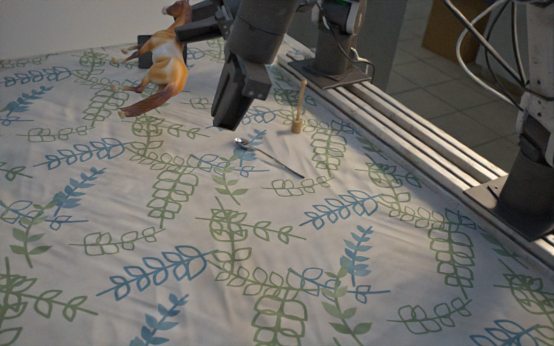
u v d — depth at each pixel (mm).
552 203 853
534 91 770
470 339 710
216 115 666
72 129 1010
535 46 719
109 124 1035
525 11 3092
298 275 771
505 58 3267
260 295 735
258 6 586
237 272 764
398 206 920
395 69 3528
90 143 979
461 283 790
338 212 892
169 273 750
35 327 660
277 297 735
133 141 998
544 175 812
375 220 885
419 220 896
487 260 835
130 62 1252
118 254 769
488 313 749
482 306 758
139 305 702
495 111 3193
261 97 591
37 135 983
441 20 3699
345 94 1141
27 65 1192
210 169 952
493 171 963
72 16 1229
